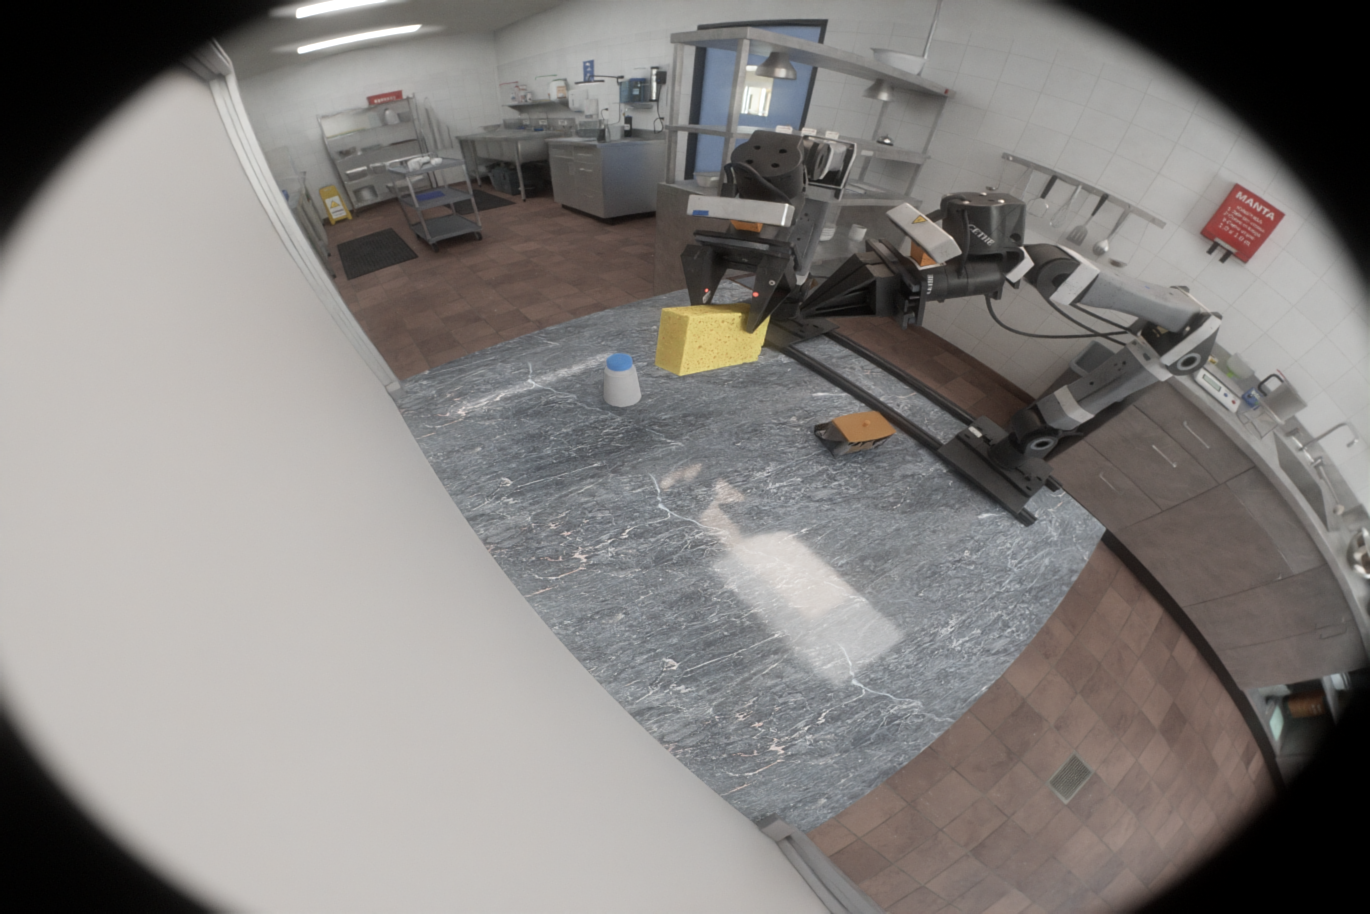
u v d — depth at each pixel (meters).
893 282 0.332
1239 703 0.812
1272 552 0.683
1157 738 0.846
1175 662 1.048
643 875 0.097
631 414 0.699
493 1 1.222
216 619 0.060
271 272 0.263
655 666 0.465
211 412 0.103
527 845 0.077
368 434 0.340
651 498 0.605
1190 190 0.599
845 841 0.787
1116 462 1.182
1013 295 1.617
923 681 0.452
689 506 0.600
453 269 2.543
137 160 0.054
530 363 0.771
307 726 0.060
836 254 1.740
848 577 0.542
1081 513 0.616
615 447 0.657
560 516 0.582
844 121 1.483
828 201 0.529
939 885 0.627
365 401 0.423
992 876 0.612
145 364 0.072
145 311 0.075
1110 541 1.393
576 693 0.313
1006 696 1.060
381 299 2.311
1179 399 0.863
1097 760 0.848
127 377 0.062
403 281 2.459
